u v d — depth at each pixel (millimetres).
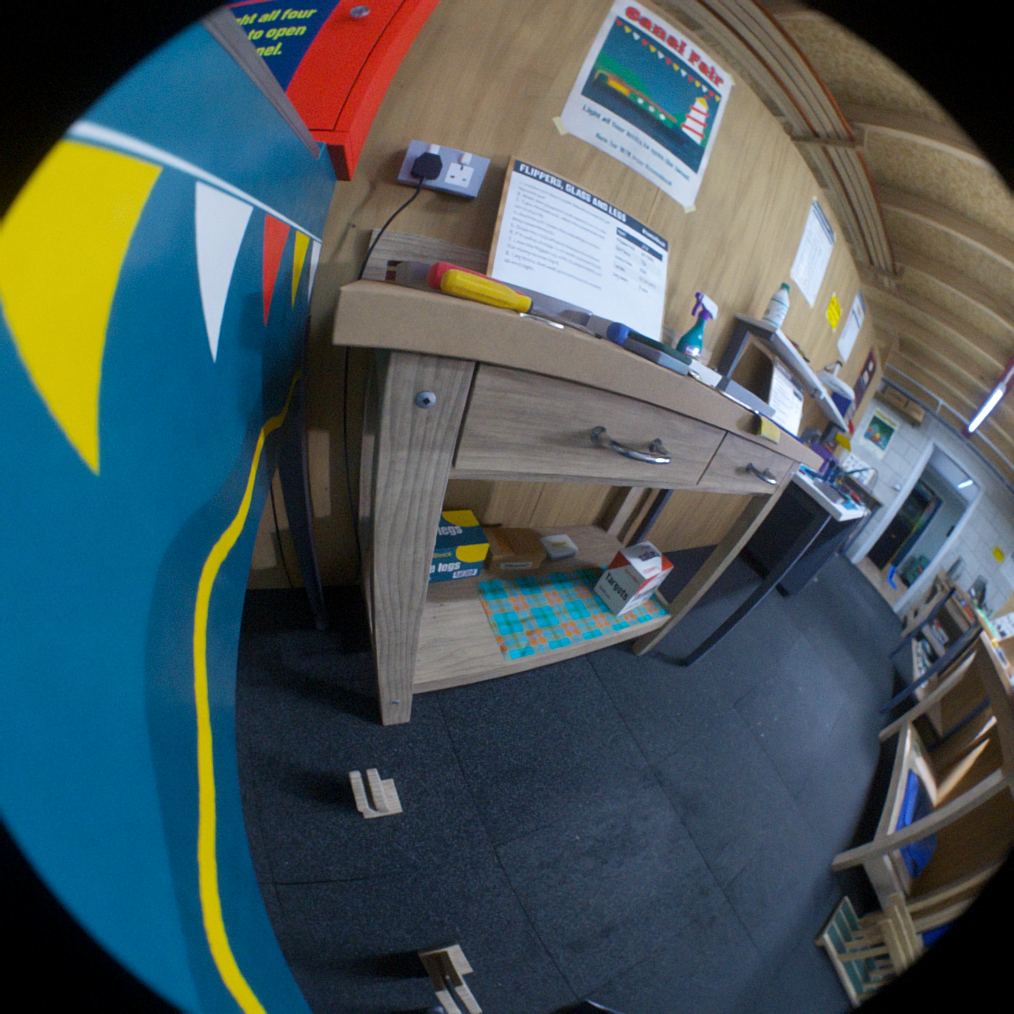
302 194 165
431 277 241
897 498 2399
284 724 583
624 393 266
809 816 580
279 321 236
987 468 1111
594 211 478
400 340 176
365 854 420
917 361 1400
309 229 235
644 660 1073
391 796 530
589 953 296
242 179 69
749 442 472
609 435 347
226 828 68
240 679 611
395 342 176
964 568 1462
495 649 710
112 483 53
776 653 1267
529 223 445
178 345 81
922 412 1839
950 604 1394
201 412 118
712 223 576
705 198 518
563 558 1022
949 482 2875
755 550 1904
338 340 160
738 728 897
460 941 302
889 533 3369
